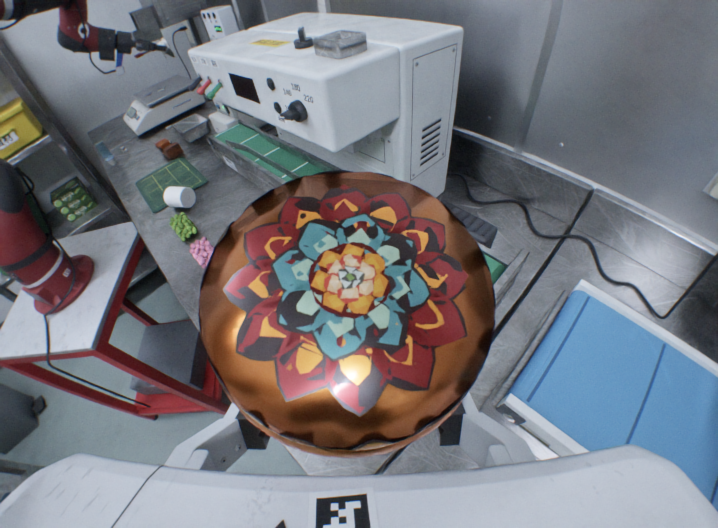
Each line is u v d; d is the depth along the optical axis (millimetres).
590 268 526
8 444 1075
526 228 599
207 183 797
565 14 379
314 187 60
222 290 50
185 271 604
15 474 852
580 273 522
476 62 537
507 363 437
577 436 291
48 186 1241
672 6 277
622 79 383
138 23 887
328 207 56
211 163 863
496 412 356
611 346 347
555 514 61
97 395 921
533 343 393
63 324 639
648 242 485
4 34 798
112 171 926
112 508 63
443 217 59
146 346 1163
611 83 398
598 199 514
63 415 1220
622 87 390
